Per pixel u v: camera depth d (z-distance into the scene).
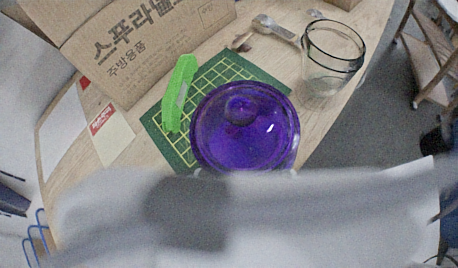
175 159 0.289
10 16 0.081
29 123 0.434
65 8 0.146
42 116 0.461
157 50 0.325
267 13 0.418
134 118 0.347
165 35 0.316
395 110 1.007
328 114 0.276
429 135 0.741
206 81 0.345
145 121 0.333
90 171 0.315
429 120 0.884
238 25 0.411
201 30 0.373
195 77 0.355
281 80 0.320
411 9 0.809
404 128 0.935
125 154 0.315
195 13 0.331
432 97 0.779
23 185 0.481
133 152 0.313
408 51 0.982
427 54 0.930
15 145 0.399
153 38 0.300
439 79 0.601
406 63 1.143
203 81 0.347
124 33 0.250
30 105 0.411
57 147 0.368
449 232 0.355
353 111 1.084
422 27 0.705
